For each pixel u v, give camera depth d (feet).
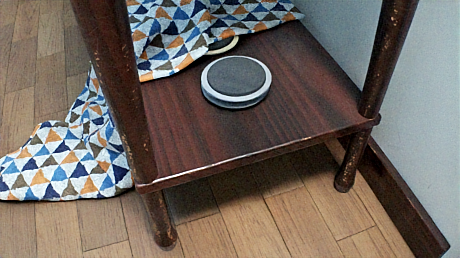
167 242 1.712
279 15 2.050
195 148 1.484
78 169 1.969
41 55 2.862
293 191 1.996
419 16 1.385
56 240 1.818
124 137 1.190
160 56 1.854
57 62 2.790
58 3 3.418
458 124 1.334
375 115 1.565
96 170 1.988
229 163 1.448
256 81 1.599
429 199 1.601
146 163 1.300
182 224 1.880
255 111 1.612
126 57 0.982
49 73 2.705
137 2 2.100
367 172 1.979
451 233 1.496
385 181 1.831
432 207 1.591
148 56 1.853
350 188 1.947
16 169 1.936
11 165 1.950
